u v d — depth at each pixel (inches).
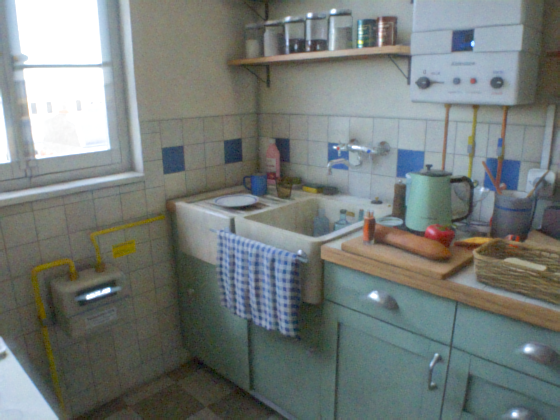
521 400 41.16
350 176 77.39
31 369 66.40
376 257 49.24
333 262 53.67
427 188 54.16
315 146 81.57
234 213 71.27
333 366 58.46
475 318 42.78
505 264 39.90
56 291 63.26
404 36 65.04
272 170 86.90
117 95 72.83
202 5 76.54
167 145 76.74
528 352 38.74
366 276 51.46
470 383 44.85
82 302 63.33
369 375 54.67
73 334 63.78
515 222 52.57
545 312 37.07
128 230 74.39
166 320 83.56
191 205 73.22
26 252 62.96
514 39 46.90
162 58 73.13
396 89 67.93
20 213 61.44
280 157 88.54
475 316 42.74
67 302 62.29
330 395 60.06
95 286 64.53
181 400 78.11
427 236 49.53
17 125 62.35
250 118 89.19
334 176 79.90
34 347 66.17
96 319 65.96
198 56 78.06
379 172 73.02
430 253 46.46
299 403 66.23
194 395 79.45
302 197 81.02
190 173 81.32
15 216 60.98
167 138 76.47
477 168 61.30
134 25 68.48
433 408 48.41
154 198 76.87
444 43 52.61
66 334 64.53
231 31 82.10
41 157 66.18
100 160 72.91
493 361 42.25
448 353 45.72
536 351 38.22
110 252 72.73
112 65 71.30
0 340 42.61
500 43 48.05
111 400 77.86
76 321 63.69
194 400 78.10
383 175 72.65
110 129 73.12
